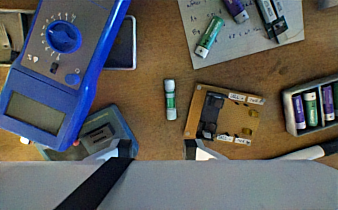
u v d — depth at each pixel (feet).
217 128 0.844
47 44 0.594
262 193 0.267
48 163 0.323
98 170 0.291
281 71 0.834
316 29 0.800
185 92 0.828
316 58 0.830
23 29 0.689
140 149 0.879
